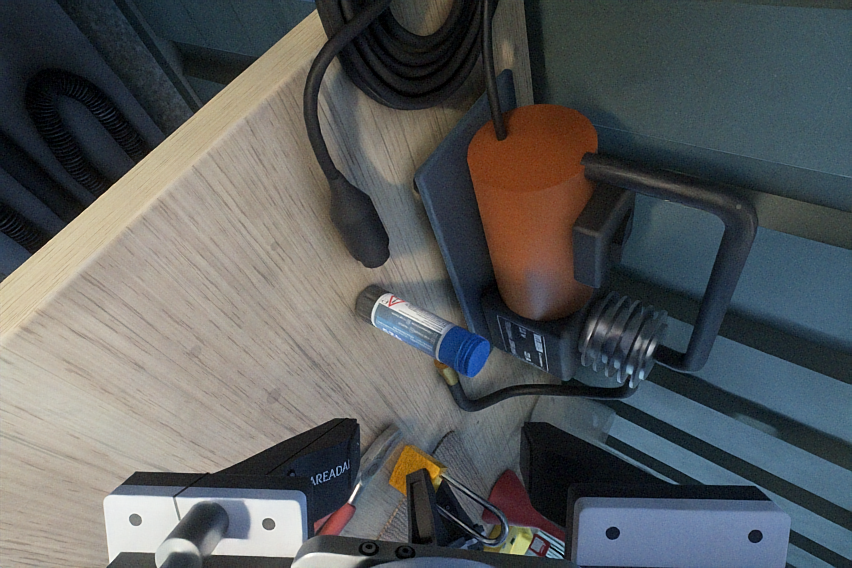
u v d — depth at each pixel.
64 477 0.224
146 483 0.111
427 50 0.315
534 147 0.333
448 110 0.354
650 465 1.112
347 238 0.295
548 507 0.156
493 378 0.616
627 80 0.440
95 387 0.221
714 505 0.104
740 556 0.104
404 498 0.527
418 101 0.300
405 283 0.389
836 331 0.514
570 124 0.336
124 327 0.222
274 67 0.252
